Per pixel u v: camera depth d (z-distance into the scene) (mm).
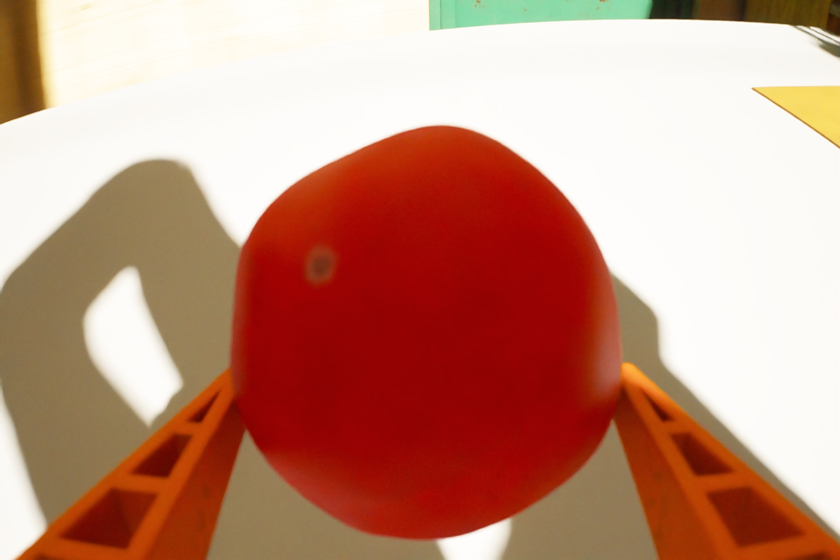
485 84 693
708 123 630
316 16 1212
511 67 738
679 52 819
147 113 671
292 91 690
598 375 77
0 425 323
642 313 400
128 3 1036
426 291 70
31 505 282
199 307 408
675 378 357
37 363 365
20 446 312
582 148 573
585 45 816
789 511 63
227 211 497
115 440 321
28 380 353
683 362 366
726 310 401
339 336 71
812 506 282
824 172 559
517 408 71
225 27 1153
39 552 54
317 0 1190
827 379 350
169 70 1162
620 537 280
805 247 458
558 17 1469
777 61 834
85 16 1013
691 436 81
